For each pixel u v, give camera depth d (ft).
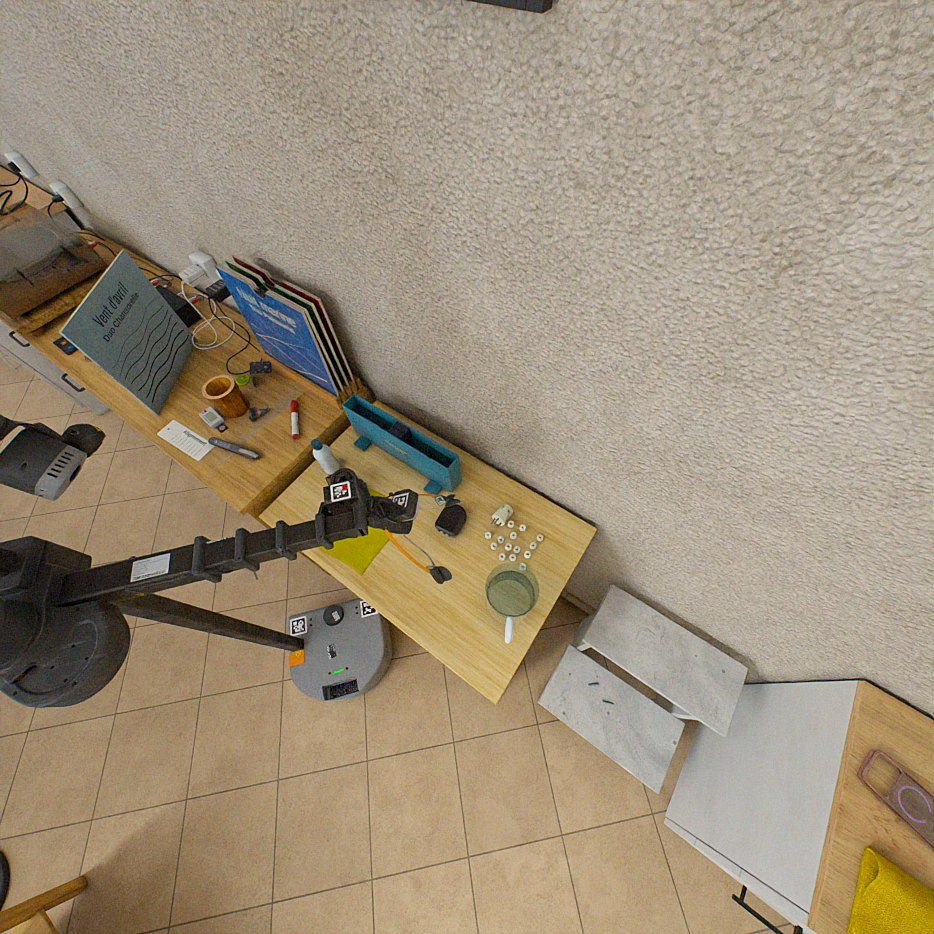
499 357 2.546
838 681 2.964
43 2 2.587
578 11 1.172
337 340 3.435
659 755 3.914
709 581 3.055
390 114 1.756
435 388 3.325
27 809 4.477
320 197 2.418
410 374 3.398
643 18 1.107
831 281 1.292
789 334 1.477
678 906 3.980
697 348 1.726
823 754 2.740
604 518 3.281
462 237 2.020
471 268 2.137
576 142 1.421
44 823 4.413
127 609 2.443
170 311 4.035
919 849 2.336
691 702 3.423
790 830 2.655
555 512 3.460
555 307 2.004
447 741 4.693
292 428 3.740
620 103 1.271
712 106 1.156
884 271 1.201
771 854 2.688
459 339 2.650
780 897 2.473
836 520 1.964
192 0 1.917
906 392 1.397
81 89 3.102
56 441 1.649
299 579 5.666
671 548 3.024
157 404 3.896
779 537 2.276
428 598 3.132
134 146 3.275
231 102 2.266
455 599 3.124
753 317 1.506
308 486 3.643
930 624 2.102
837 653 2.776
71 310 4.717
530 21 1.252
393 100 1.701
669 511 2.698
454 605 3.102
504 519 3.332
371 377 3.904
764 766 3.181
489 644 2.960
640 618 3.763
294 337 3.394
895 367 1.362
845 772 2.522
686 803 3.850
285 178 2.477
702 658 3.586
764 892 2.591
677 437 2.169
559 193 1.585
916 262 1.148
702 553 2.836
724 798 3.403
